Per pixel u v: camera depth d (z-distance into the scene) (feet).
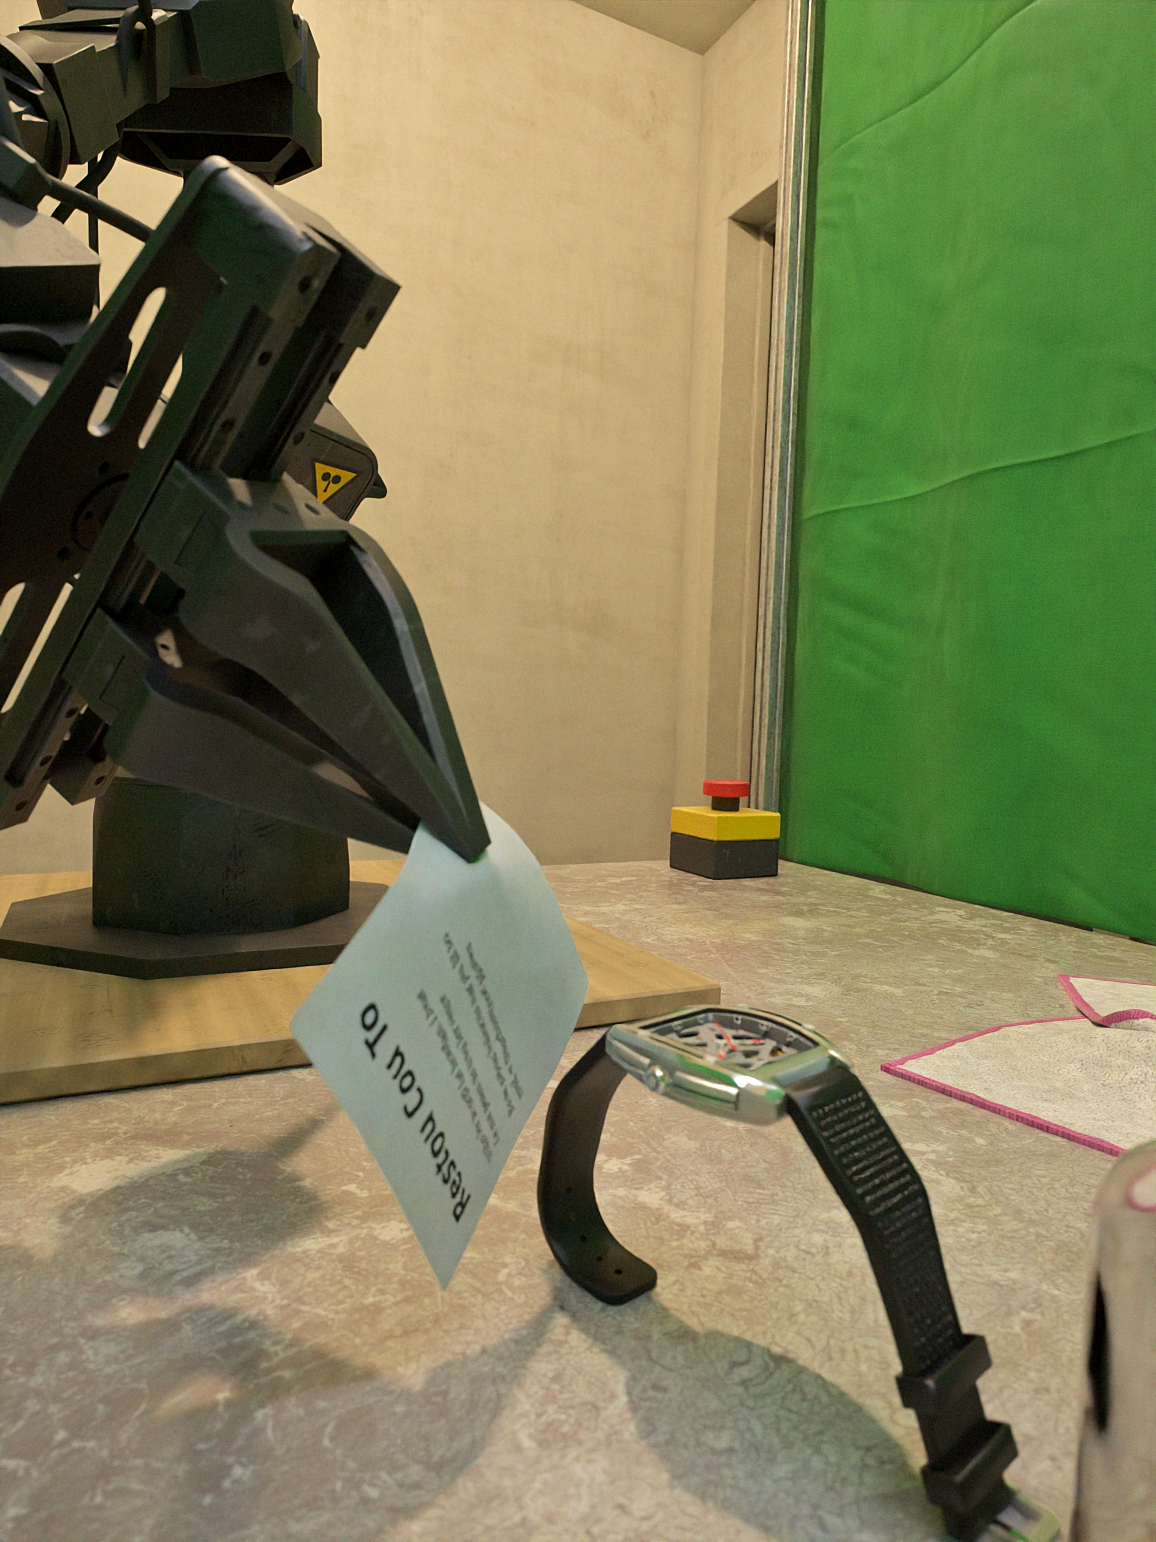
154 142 1.546
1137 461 1.992
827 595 2.805
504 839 0.710
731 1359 0.632
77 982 1.291
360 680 0.593
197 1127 0.954
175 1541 0.481
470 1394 0.592
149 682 0.603
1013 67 2.240
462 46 5.966
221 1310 0.666
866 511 2.703
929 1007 1.444
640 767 6.935
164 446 0.590
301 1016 0.498
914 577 2.572
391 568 0.703
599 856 6.830
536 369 6.345
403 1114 0.561
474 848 0.632
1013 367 2.241
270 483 0.661
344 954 0.528
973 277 2.353
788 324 2.857
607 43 6.413
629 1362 0.626
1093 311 2.091
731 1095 0.556
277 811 0.638
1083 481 2.113
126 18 1.067
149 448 0.594
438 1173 0.593
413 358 5.963
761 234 6.487
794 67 2.811
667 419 6.832
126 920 1.482
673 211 6.735
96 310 0.744
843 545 2.759
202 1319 0.656
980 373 2.322
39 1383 0.589
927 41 2.526
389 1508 0.505
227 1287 0.693
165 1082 1.058
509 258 6.205
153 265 0.551
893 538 2.640
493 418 6.232
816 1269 0.740
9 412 0.644
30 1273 0.702
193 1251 0.737
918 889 5.397
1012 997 1.513
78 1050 1.040
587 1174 0.768
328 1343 0.635
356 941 0.537
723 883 2.495
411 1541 0.485
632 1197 0.842
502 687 6.395
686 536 6.929
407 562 6.038
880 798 2.690
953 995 1.514
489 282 6.154
